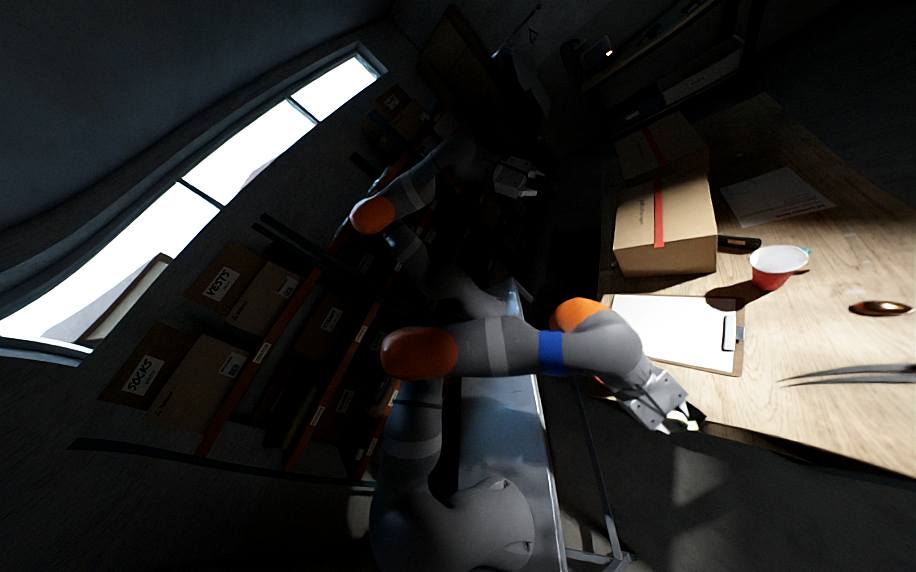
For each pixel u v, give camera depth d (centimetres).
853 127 87.2
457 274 87.3
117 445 57.7
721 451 71.0
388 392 128.1
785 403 32.6
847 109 91.7
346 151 169.9
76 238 81.8
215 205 122.0
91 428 77.8
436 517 38.4
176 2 71.6
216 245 115.5
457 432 157.6
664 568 65.1
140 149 93.3
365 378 163.6
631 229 61.2
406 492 42.8
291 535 119.4
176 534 88.8
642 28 151.8
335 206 161.4
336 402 135.0
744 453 66.4
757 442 58.1
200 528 94.4
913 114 79.5
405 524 36.3
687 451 78.5
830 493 53.5
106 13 61.9
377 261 158.2
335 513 137.8
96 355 81.0
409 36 220.9
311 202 150.9
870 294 32.1
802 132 49.4
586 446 108.2
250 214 127.3
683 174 56.1
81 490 75.0
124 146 86.0
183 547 89.5
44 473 71.2
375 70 202.7
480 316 100.1
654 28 136.3
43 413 71.9
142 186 97.1
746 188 53.6
